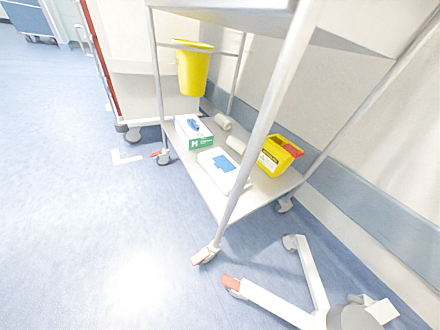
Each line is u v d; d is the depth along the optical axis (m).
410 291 0.486
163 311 0.459
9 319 0.400
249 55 0.792
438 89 0.351
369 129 0.470
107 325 0.421
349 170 0.530
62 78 1.645
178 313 0.462
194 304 0.483
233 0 0.166
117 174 0.812
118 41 0.631
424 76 0.362
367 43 0.224
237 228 0.699
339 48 0.359
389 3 0.191
